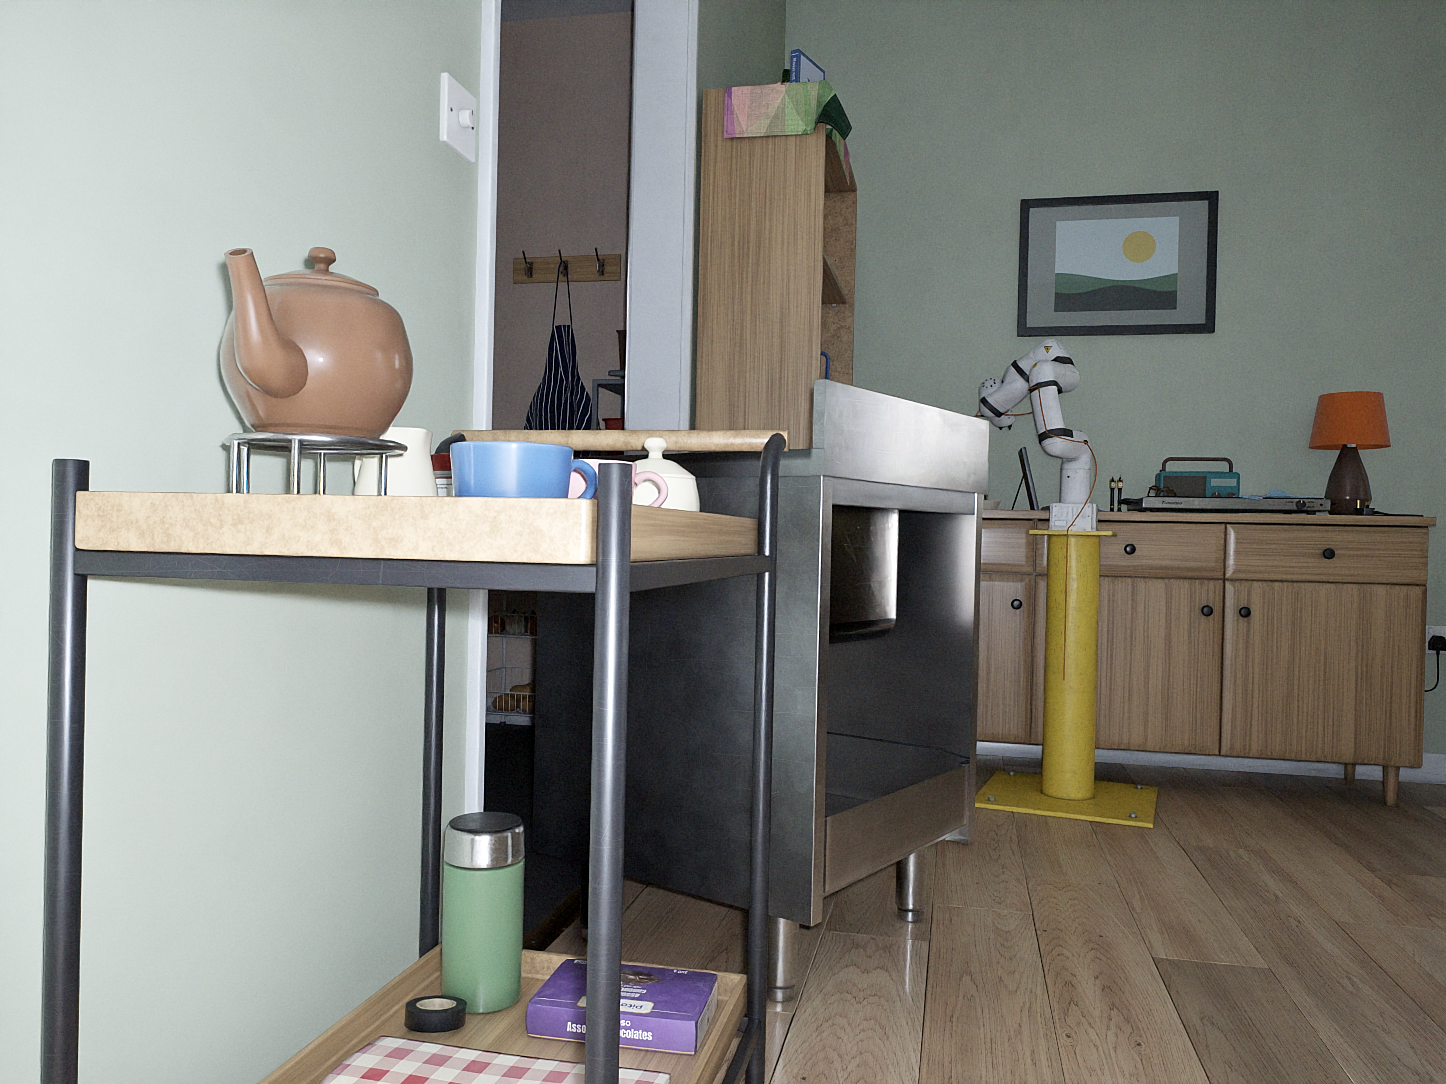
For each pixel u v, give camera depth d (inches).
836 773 87.75
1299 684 120.10
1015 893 87.13
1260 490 137.34
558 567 26.15
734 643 65.55
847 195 129.59
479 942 45.30
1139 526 123.86
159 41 34.78
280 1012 42.32
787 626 63.28
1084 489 118.62
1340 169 135.27
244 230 39.09
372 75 47.18
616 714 25.75
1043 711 126.10
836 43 149.08
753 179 101.61
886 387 147.65
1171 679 123.03
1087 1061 59.00
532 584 26.30
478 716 57.66
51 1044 29.16
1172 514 122.83
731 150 102.07
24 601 30.27
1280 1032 63.11
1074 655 117.49
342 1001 46.62
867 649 86.19
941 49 145.97
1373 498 134.50
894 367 147.41
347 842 46.70
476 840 45.30
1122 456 140.97
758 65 132.22
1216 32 138.41
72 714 29.26
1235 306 137.96
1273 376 136.99
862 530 74.17
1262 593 120.92
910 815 72.11
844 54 148.84
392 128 48.92
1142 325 139.49
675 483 39.84
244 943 40.06
